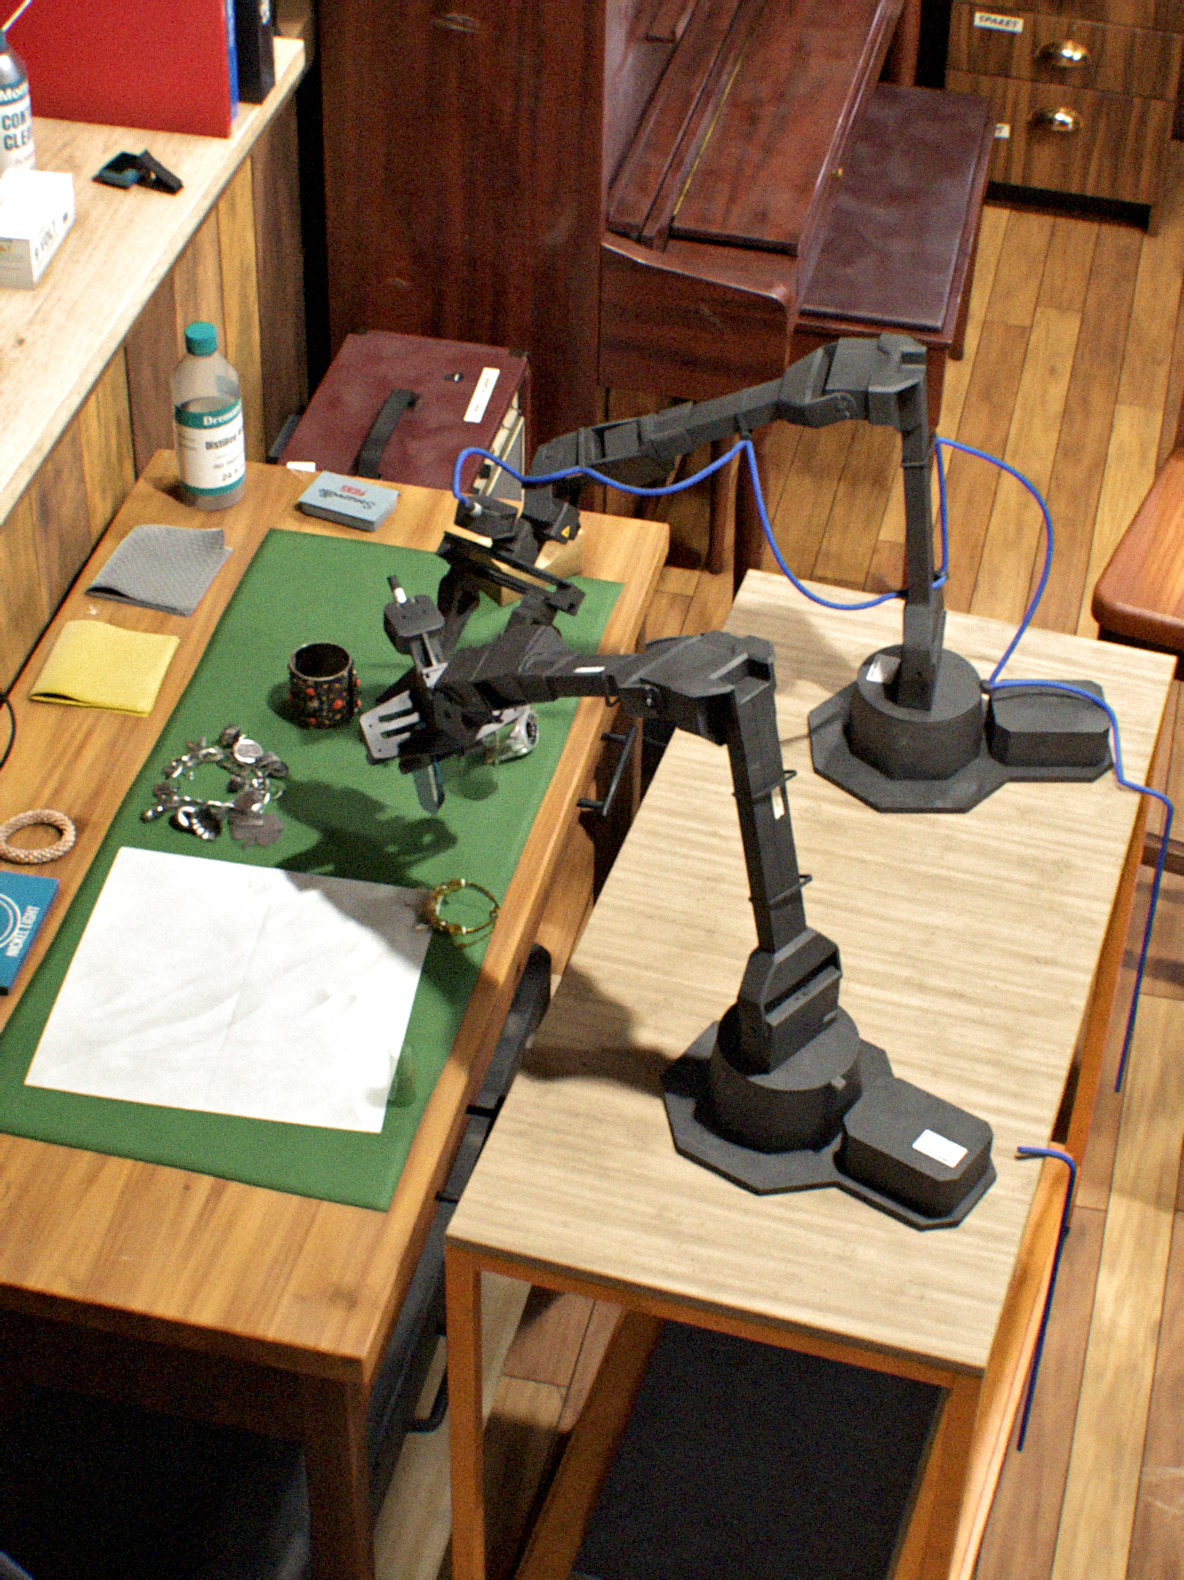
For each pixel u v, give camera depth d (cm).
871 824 293.7
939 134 478.4
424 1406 331.8
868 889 286.7
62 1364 262.3
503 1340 339.1
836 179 417.9
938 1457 326.8
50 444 254.4
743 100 427.9
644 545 333.8
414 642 276.7
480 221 390.5
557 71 374.0
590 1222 254.7
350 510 334.3
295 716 309.4
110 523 349.6
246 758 304.2
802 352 442.3
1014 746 297.6
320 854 294.3
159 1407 263.0
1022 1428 285.5
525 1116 263.8
